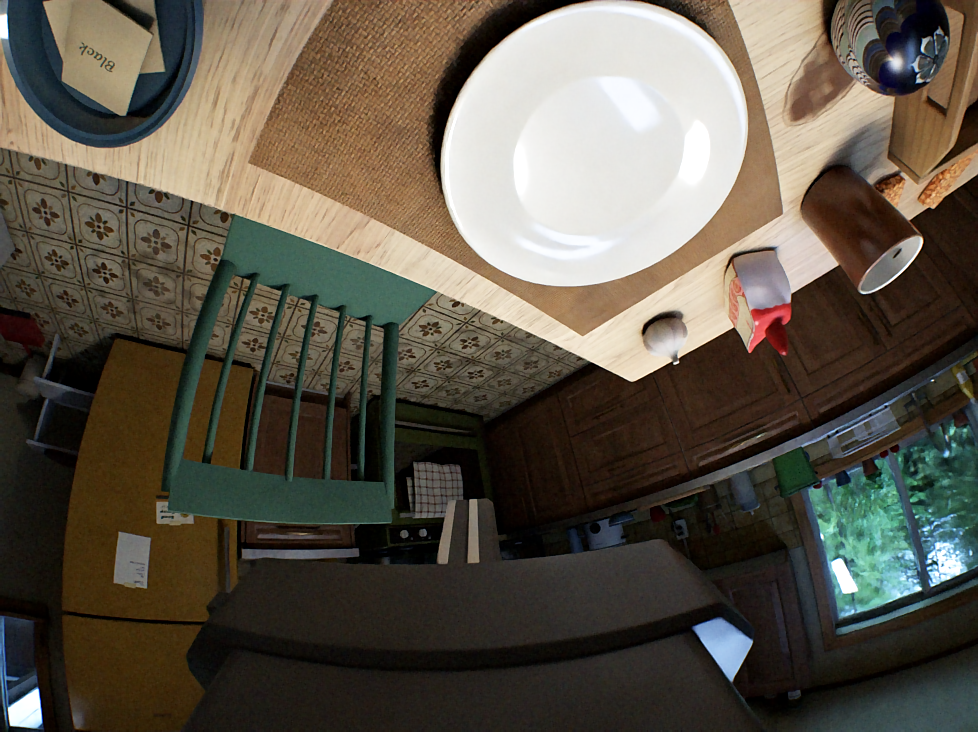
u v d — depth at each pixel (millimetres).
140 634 594
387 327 714
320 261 529
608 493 1694
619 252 240
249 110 110
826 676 931
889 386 806
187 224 715
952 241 564
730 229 241
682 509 1882
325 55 99
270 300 1101
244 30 74
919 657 587
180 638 691
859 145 146
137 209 591
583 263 244
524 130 152
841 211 171
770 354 1217
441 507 1715
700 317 372
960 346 569
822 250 272
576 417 1948
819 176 183
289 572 56
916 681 499
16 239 386
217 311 439
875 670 743
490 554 83
